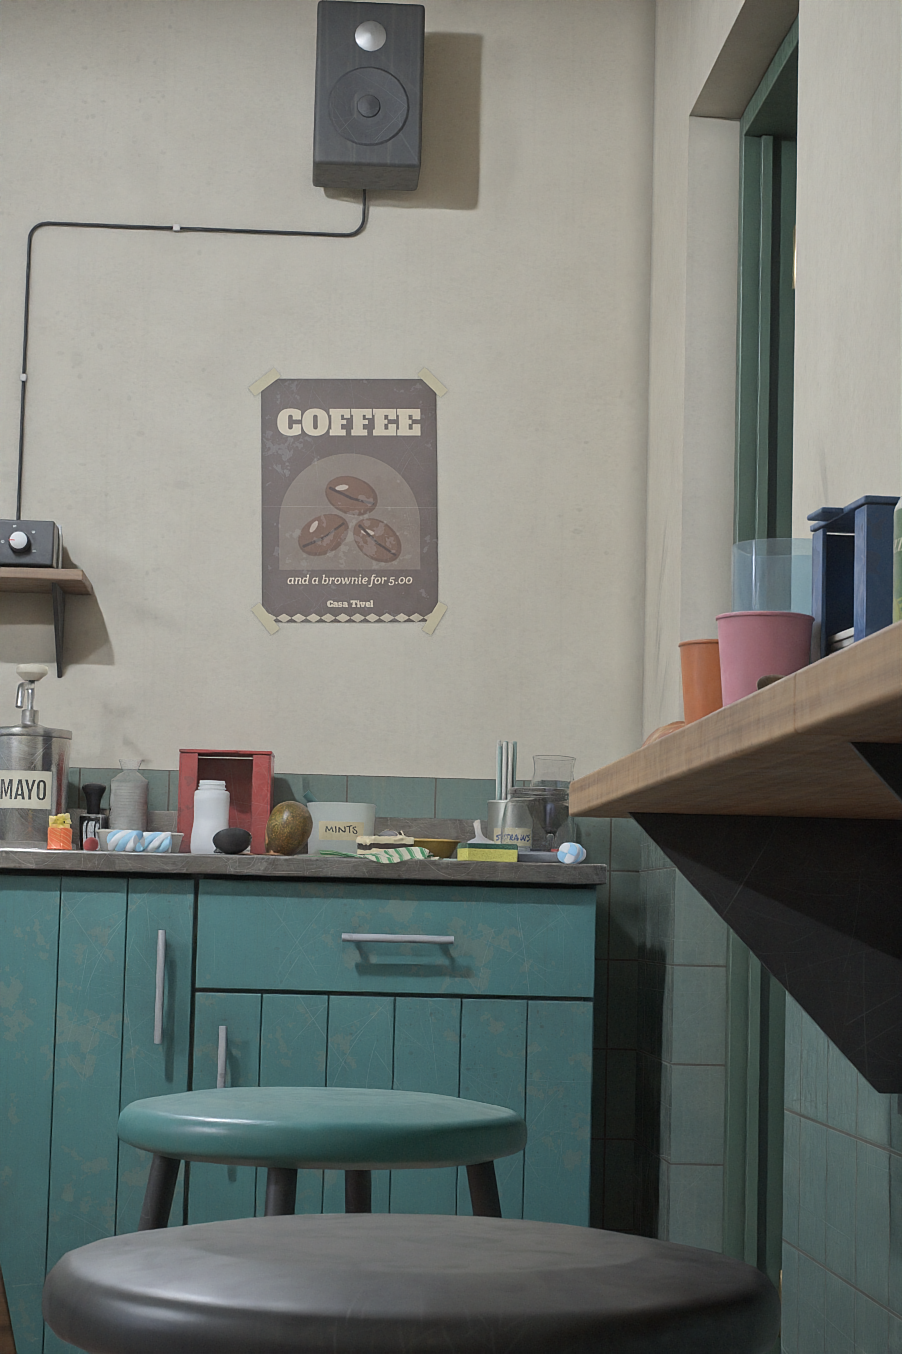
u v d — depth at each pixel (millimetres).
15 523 4220
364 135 4303
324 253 4476
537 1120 3928
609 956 4396
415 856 4001
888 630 1179
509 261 4493
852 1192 2658
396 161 4303
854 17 2828
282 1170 1842
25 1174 3879
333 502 4436
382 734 4408
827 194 2949
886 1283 2494
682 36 4192
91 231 4457
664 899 4097
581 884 4025
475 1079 3929
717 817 2430
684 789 1999
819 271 2982
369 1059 3923
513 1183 3918
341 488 4439
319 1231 1115
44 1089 3892
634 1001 4392
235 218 4473
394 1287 984
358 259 4479
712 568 4028
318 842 4370
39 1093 3891
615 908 4404
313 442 4444
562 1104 3933
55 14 4487
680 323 4114
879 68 2692
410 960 3939
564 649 4438
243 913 3932
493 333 4480
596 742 4427
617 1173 4365
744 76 3894
